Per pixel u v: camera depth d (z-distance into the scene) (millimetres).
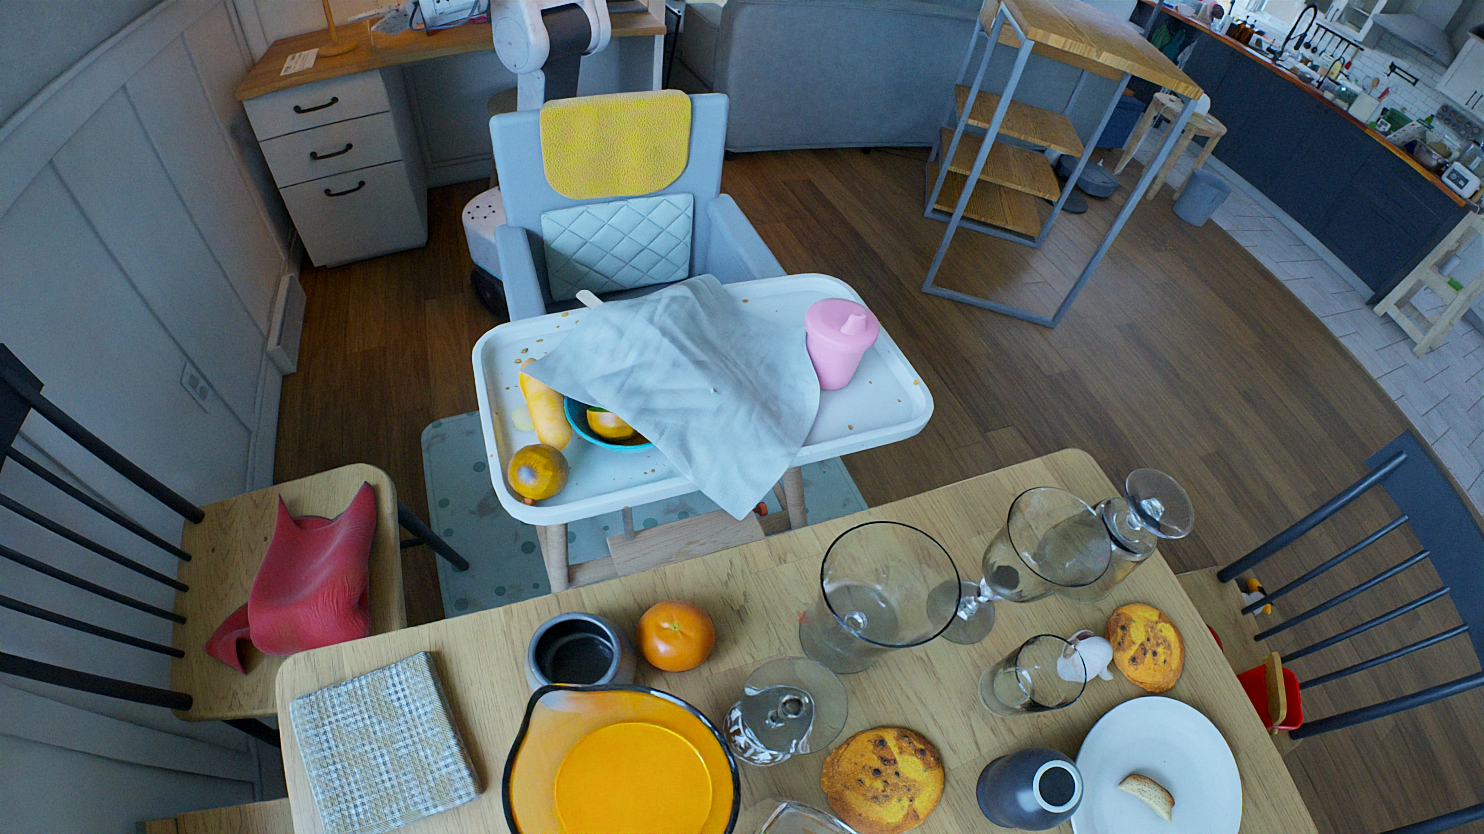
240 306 1351
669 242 951
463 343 1681
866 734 477
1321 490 1712
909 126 2469
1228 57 2906
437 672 476
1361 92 2220
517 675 485
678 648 466
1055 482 661
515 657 494
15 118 493
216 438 1130
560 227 855
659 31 1498
